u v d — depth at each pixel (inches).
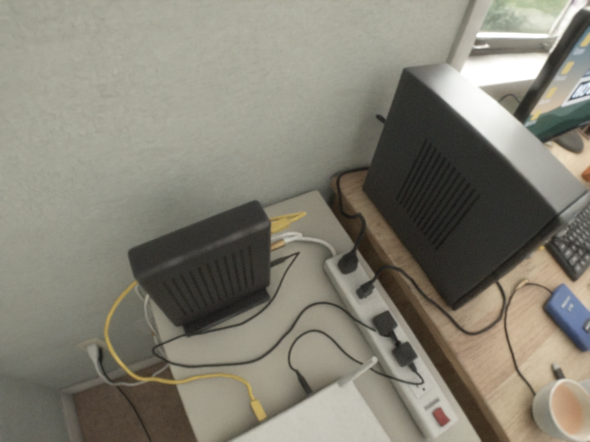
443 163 16.53
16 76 10.03
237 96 16.67
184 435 37.65
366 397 17.64
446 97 15.18
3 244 15.54
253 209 15.05
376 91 21.32
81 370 34.38
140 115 14.70
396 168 20.41
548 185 12.21
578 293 21.34
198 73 14.51
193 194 21.00
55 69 10.77
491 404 16.58
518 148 13.45
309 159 23.95
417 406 16.32
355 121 22.89
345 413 15.84
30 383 30.42
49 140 12.95
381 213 23.83
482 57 28.07
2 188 13.14
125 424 37.30
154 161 17.34
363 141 25.30
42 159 13.42
